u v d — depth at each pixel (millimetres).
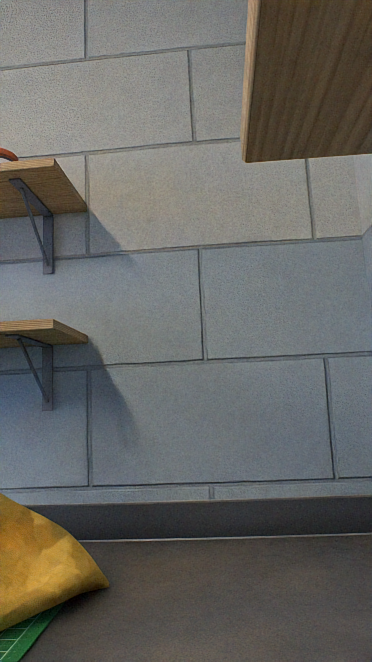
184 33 1043
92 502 900
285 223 955
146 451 907
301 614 537
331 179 962
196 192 982
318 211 954
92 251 980
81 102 1037
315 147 203
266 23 133
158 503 874
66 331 813
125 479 902
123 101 1029
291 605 562
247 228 960
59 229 994
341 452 877
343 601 565
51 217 991
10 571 614
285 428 892
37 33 1075
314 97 168
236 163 984
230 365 919
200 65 1027
